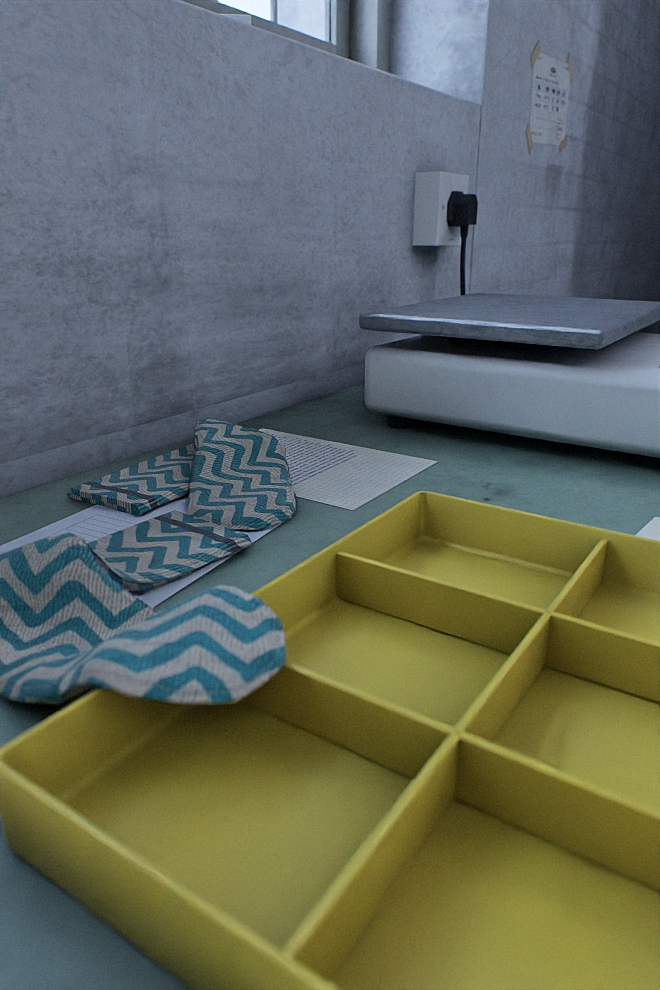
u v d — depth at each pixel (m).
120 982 0.173
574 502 0.479
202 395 0.647
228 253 0.639
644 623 0.325
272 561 0.393
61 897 0.195
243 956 0.151
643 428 0.522
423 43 1.022
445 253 0.996
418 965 0.174
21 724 0.263
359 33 1.030
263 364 0.711
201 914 0.156
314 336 0.774
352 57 1.046
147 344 0.582
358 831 0.213
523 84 1.106
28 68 0.456
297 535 0.427
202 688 0.226
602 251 1.666
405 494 0.493
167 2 0.534
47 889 0.197
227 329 0.657
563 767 0.238
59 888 0.198
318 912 0.160
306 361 0.770
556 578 0.368
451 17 0.991
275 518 0.437
